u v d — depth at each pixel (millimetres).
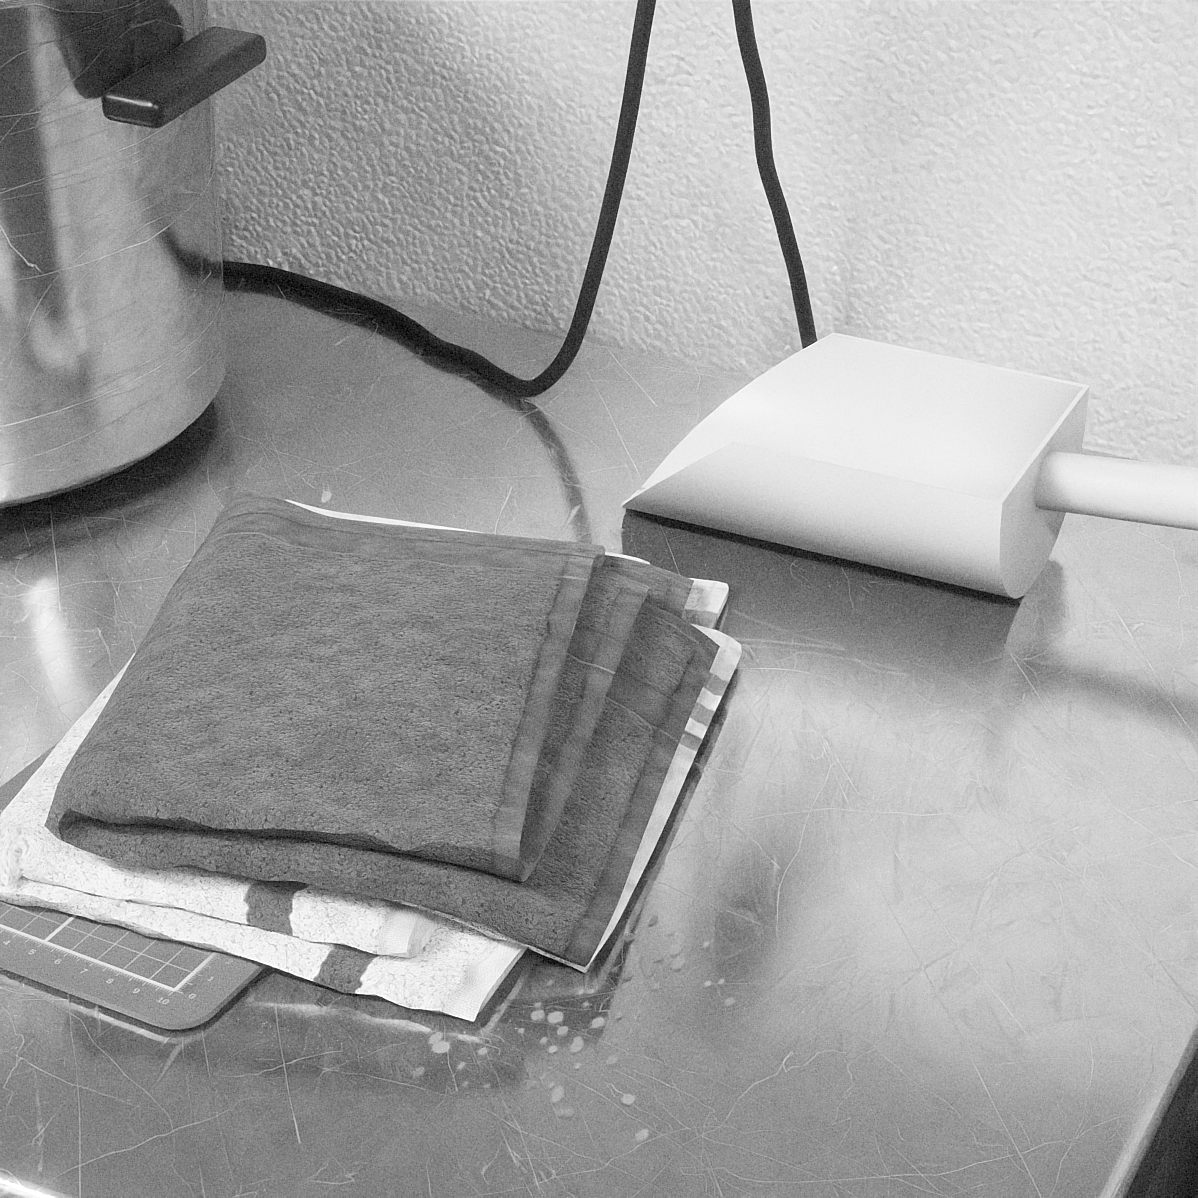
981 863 1041
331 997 977
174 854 982
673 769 1071
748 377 1347
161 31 1180
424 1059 951
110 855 985
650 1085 942
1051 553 1218
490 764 1011
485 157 1378
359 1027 964
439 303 1424
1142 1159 922
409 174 1399
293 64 1398
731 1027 966
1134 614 1179
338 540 1131
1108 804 1071
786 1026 967
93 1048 955
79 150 1162
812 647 1157
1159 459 1304
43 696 1124
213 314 1272
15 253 1164
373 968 977
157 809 976
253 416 1311
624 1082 943
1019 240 1286
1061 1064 952
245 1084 941
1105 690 1134
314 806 978
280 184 1432
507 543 1139
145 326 1220
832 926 1011
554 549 1137
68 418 1208
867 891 1027
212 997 970
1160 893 1028
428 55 1366
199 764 999
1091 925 1012
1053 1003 977
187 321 1246
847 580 1199
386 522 1206
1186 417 1290
